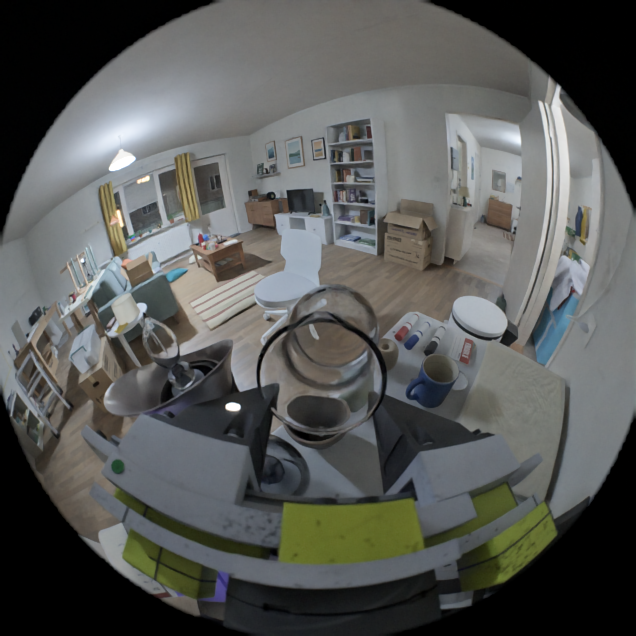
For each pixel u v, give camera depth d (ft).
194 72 2.453
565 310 2.818
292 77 4.556
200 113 5.829
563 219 2.287
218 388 0.368
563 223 2.331
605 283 0.616
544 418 0.863
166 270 11.995
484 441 0.188
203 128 8.056
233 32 1.224
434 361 1.402
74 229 6.468
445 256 9.572
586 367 0.767
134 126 3.809
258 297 4.943
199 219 14.048
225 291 8.312
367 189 9.355
